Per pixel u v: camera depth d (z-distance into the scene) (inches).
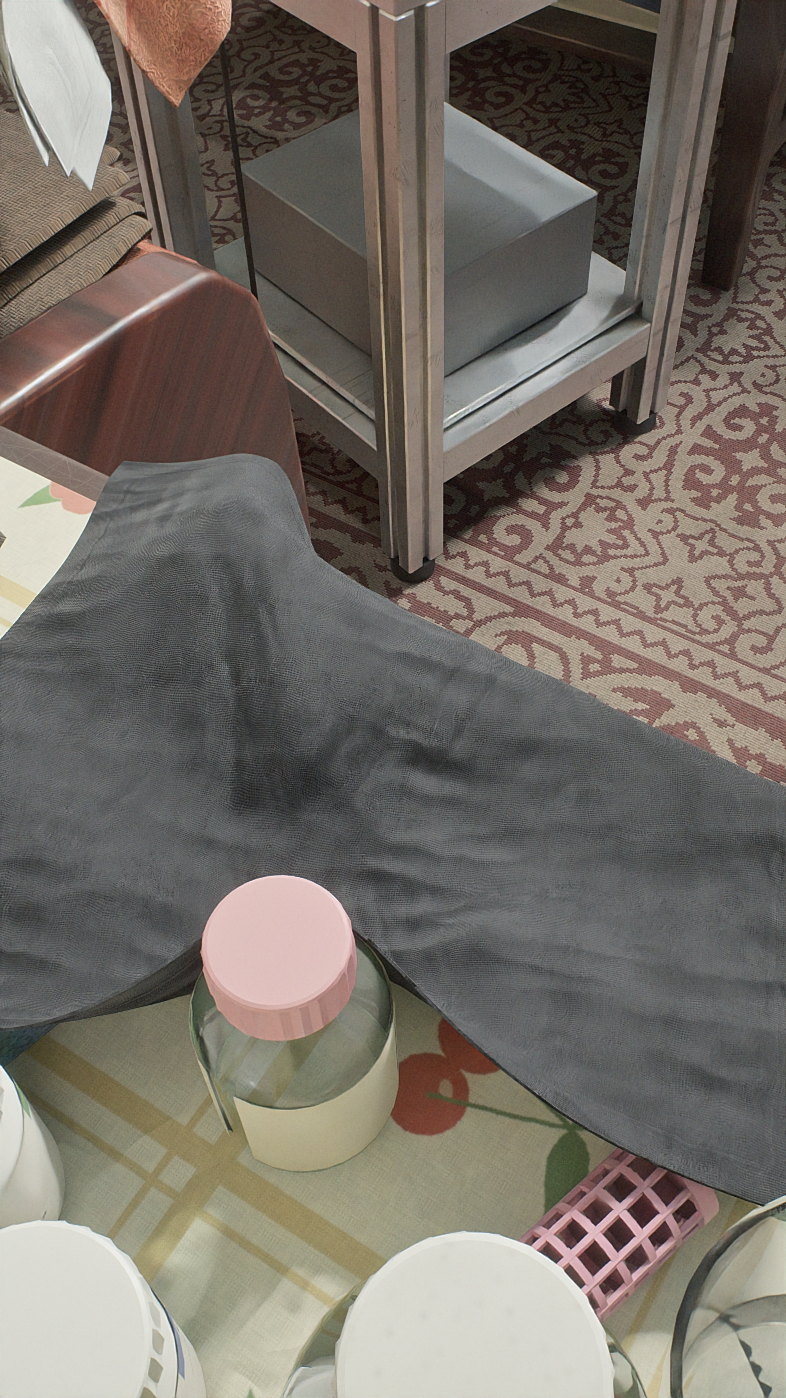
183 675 16.19
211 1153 13.69
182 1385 10.94
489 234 42.81
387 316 38.72
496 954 14.19
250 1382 12.43
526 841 15.70
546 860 15.52
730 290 56.44
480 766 16.30
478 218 43.34
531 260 43.89
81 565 17.99
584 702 16.90
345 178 44.88
